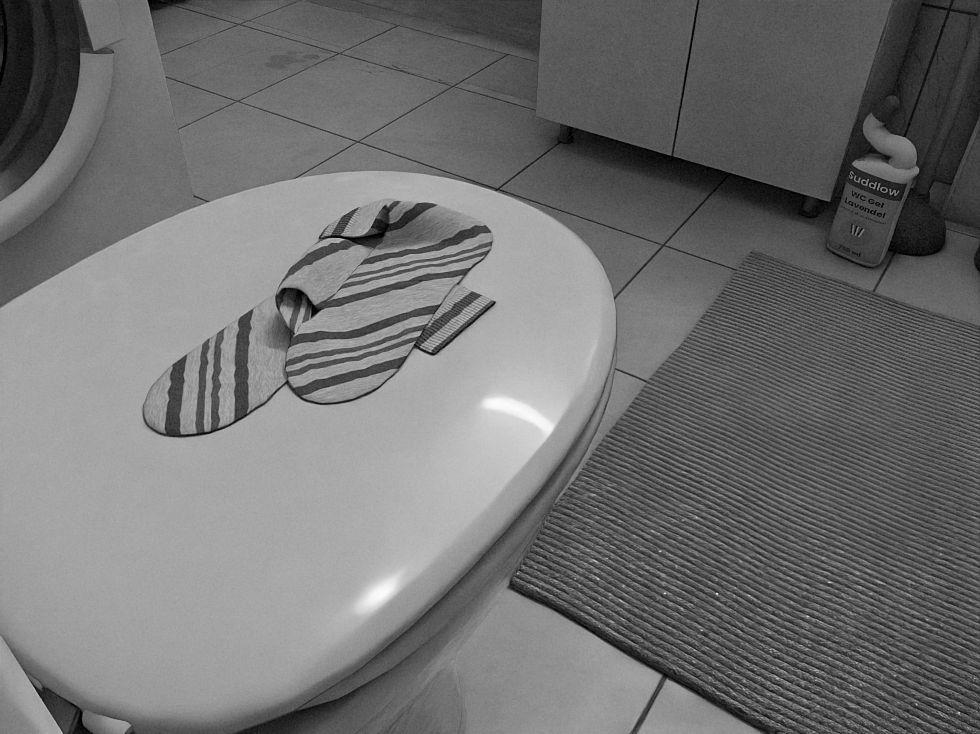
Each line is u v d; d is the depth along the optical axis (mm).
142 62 1064
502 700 847
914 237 1443
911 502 1040
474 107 1869
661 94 1527
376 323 527
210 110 1834
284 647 369
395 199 640
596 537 992
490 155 1704
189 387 482
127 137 1085
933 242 1449
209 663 362
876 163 1338
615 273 1404
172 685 355
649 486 1051
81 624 373
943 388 1197
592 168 1671
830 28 1316
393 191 660
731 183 1636
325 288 548
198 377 489
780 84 1403
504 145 1737
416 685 452
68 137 968
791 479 1064
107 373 493
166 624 373
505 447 461
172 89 1911
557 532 996
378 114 1834
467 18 2282
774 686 856
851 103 1359
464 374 500
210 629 372
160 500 423
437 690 695
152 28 1058
